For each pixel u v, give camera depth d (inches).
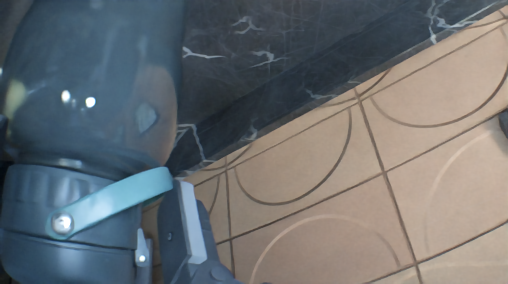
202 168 19.26
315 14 18.00
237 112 19.80
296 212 15.07
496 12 16.33
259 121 18.52
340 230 13.67
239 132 18.75
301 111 17.87
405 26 17.65
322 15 18.13
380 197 13.76
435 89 15.51
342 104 17.47
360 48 18.20
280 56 19.28
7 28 9.32
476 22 16.56
